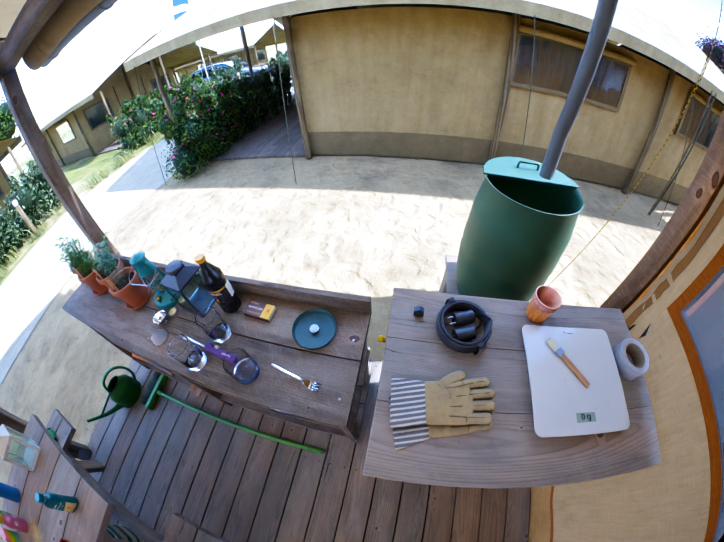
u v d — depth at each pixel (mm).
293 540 853
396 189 2890
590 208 2487
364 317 856
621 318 607
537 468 397
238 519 911
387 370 607
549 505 710
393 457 465
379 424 518
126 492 903
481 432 478
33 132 697
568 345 564
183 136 3272
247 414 1327
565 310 664
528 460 414
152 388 1371
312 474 1097
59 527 280
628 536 269
